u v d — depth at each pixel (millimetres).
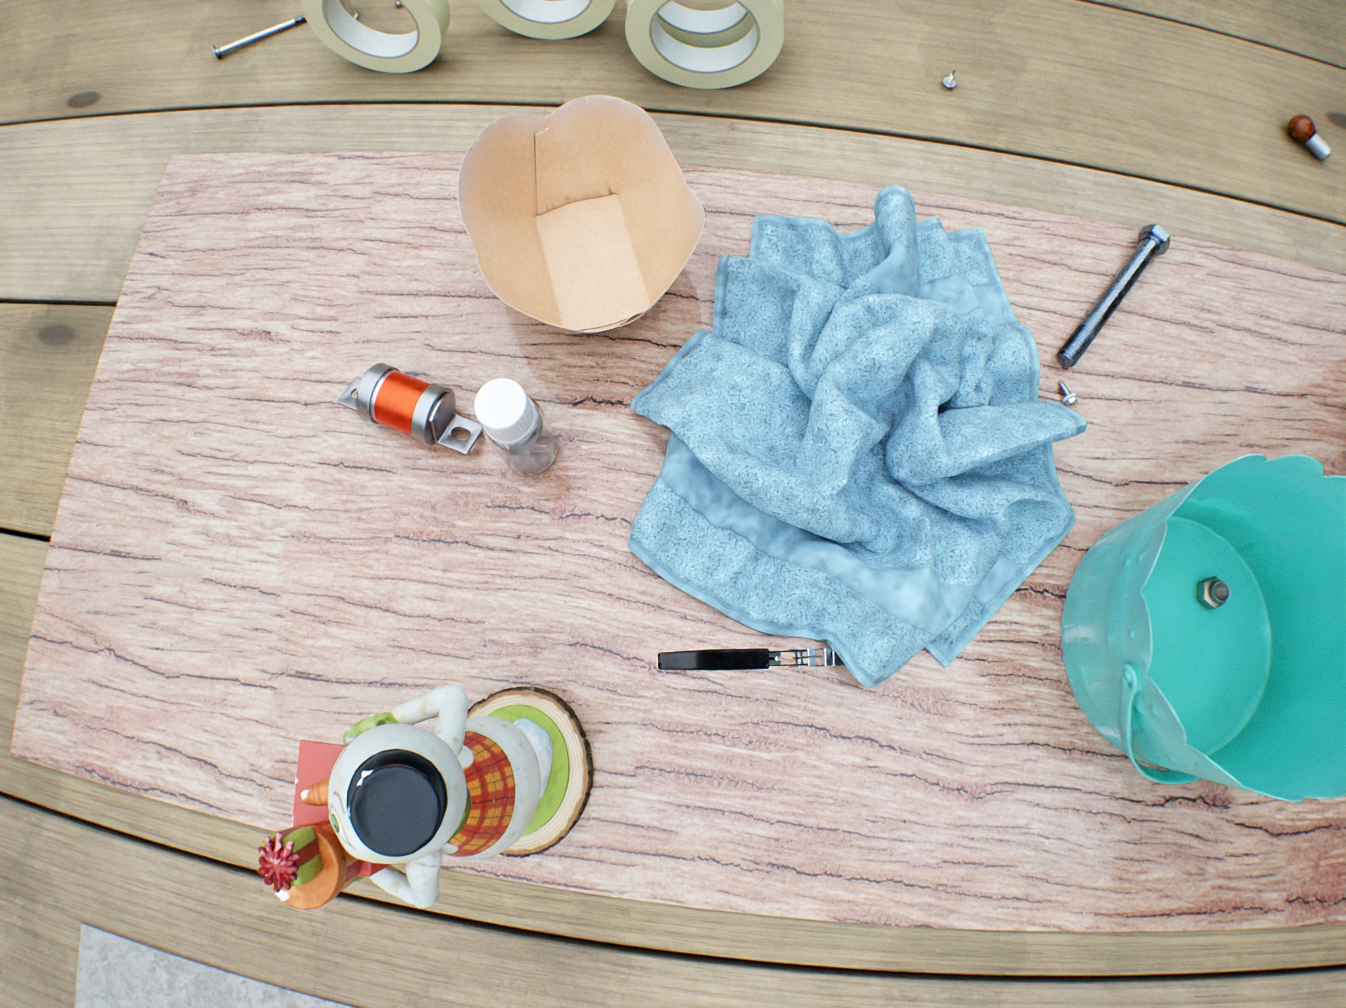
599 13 563
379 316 534
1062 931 425
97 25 634
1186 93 567
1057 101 565
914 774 450
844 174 552
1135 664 361
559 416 511
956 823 442
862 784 450
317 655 479
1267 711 434
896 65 576
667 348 519
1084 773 445
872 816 445
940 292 507
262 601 488
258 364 529
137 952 436
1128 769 444
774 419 488
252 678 477
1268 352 506
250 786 460
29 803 471
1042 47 579
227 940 439
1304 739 387
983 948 425
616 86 578
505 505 498
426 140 572
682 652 400
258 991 430
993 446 436
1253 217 537
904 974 432
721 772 455
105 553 500
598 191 545
